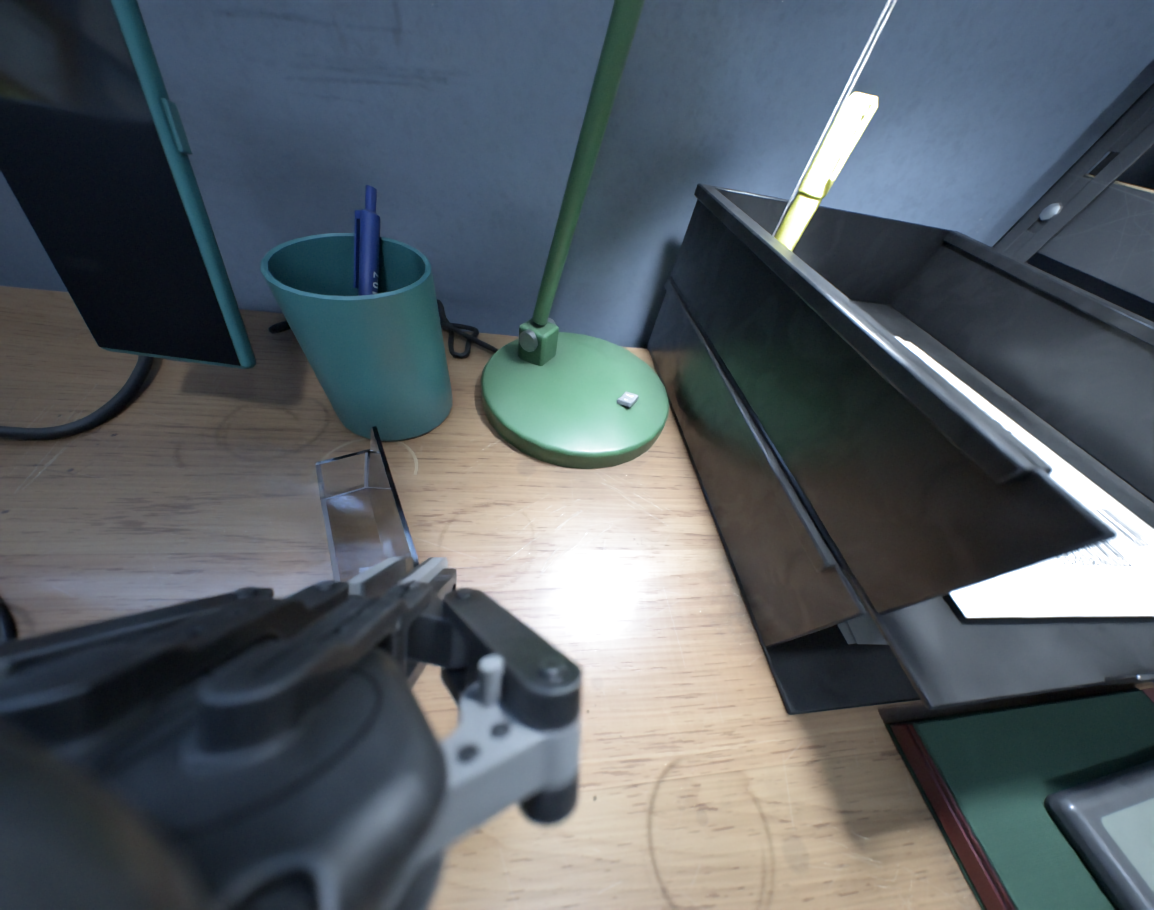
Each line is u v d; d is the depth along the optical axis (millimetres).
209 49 214
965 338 296
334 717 54
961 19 229
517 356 289
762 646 189
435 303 203
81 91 130
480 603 97
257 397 244
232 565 174
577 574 200
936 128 272
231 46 214
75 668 50
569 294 352
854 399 142
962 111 265
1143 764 162
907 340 306
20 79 128
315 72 224
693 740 159
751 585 199
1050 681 127
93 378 232
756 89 247
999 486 99
